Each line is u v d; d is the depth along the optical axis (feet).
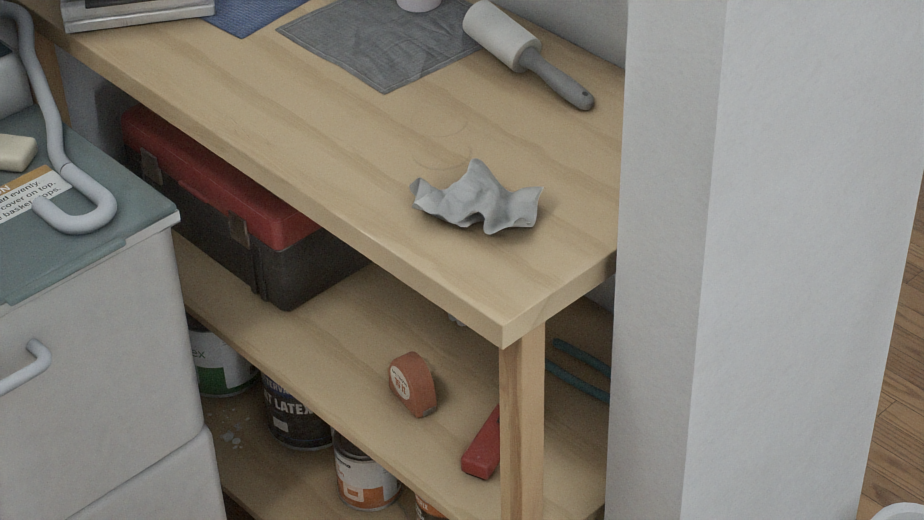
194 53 7.126
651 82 5.319
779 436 6.700
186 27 7.297
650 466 6.361
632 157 5.569
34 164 7.262
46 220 6.730
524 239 6.062
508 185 6.324
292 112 6.751
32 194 6.936
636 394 6.205
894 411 9.476
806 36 5.333
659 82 5.290
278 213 7.536
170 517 7.801
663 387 6.054
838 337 6.663
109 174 7.116
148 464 7.511
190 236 8.277
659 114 5.363
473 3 7.400
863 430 7.352
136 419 7.313
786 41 5.256
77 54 7.301
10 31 7.960
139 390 7.240
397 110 6.744
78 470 7.197
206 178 7.811
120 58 7.109
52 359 6.778
